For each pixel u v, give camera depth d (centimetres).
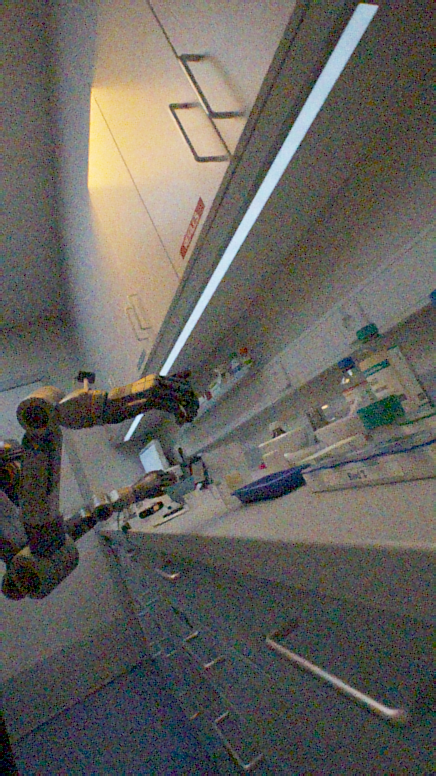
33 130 163.8
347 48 51.0
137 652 260.3
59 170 177.0
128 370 169.2
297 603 34.6
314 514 29.8
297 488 47.0
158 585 109.1
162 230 95.2
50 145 173.2
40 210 204.5
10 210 196.7
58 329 307.4
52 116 159.5
